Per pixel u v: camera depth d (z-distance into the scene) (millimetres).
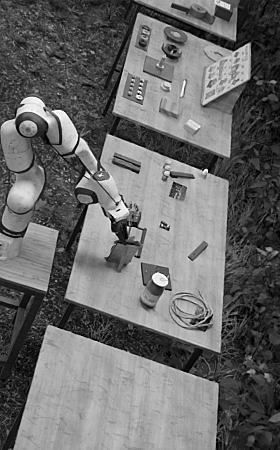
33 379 3019
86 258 3569
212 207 4167
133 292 3529
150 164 4231
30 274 3536
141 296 3492
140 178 4116
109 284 3509
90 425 2969
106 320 4419
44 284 3525
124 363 3232
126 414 3062
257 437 3594
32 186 3340
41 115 3157
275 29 6481
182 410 3174
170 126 4551
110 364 3203
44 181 3425
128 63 4863
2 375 3874
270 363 4517
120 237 3463
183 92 4847
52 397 2994
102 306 3404
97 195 3342
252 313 4811
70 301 3370
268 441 3494
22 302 4056
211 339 3503
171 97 4771
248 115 6288
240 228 5050
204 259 3857
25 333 3678
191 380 3298
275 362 4671
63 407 2981
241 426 3845
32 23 6294
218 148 4574
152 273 3638
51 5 6588
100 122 5657
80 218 4523
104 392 3097
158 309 3512
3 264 3519
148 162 4237
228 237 5171
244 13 7030
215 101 4828
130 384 3169
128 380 3180
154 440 3026
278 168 5267
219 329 3563
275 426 3447
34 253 3634
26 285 3485
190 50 5262
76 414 2980
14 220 3436
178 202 4092
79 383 3083
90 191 3337
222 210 4180
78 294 3402
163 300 3562
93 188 3330
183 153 5604
